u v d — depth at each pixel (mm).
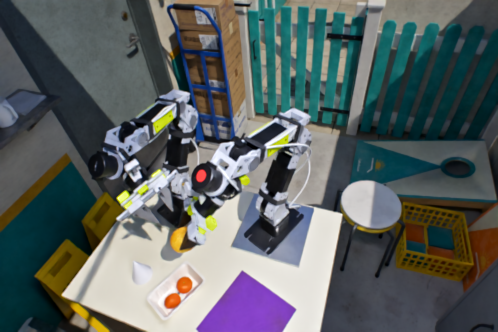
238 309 991
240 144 792
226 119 2622
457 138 2616
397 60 2266
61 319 1911
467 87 2229
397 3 2104
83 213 1915
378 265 1996
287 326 948
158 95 2624
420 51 2172
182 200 1194
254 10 2411
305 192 2436
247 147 800
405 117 2548
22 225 1557
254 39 2556
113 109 2197
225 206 1271
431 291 1864
